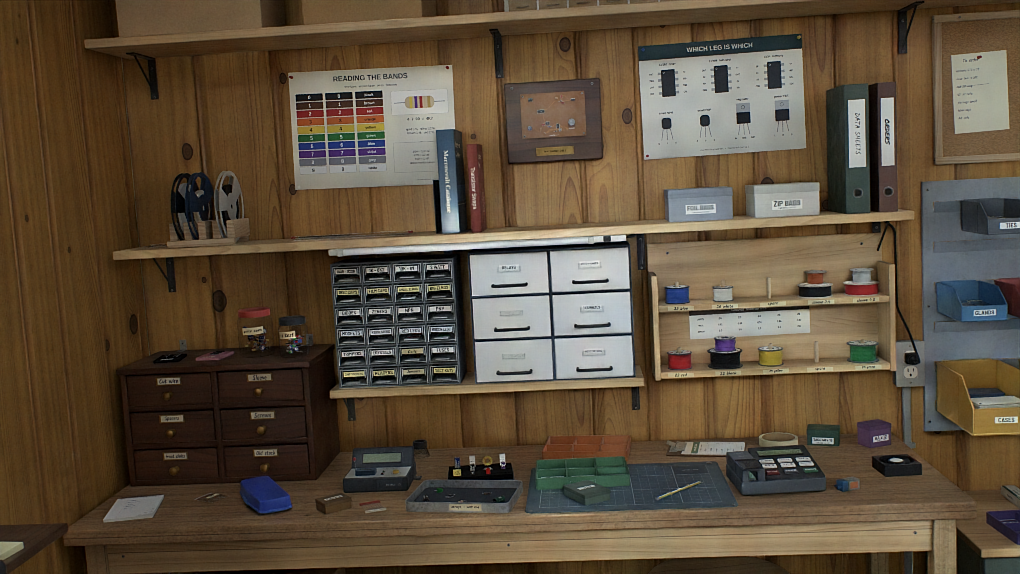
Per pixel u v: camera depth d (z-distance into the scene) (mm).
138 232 2670
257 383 2428
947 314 2462
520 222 2600
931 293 2542
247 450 2448
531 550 2155
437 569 2717
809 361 2541
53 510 2184
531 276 2448
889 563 2637
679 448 2513
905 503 2057
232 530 2150
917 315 2562
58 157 2275
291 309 2665
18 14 2138
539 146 2559
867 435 2464
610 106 2553
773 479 2151
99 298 2443
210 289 2673
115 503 2323
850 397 2598
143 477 2472
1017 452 2585
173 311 2684
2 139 2055
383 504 2234
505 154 2585
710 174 2557
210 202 2623
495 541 2158
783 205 2395
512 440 2665
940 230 2524
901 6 2422
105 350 2458
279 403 2430
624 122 2555
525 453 2581
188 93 2617
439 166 2410
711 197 2404
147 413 2454
